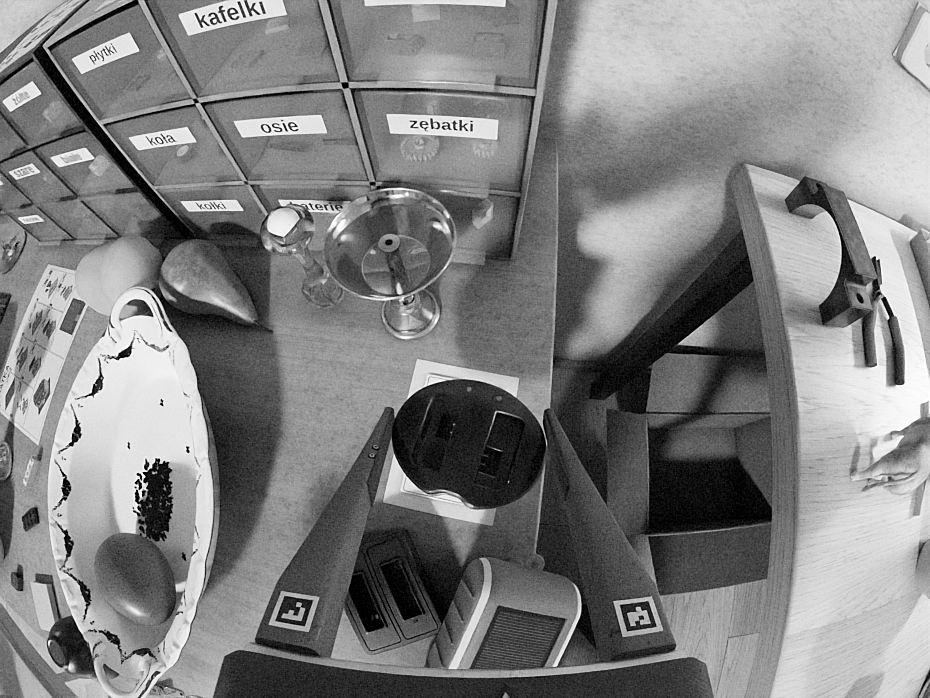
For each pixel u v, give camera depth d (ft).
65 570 0.643
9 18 0.569
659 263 1.907
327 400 0.953
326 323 1.023
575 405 3.367
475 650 0.585
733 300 2.085
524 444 0.648
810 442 0.806
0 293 1.137
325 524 0.444
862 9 0.495
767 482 2.630
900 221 1.123
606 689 0.246
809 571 0.691
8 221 1.304
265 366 0.987
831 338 0.901
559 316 2.646
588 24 0.894
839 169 1.056
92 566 0.710
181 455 0.888
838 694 0.529
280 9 0.462
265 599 0.786
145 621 0.605
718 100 1.007
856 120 0.843
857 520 0.718
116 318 0.844
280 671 0.259
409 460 0.652
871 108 0.769
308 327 1.021
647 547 2.924
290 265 1.089
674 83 1.002
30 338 1.044
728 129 1.096
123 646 0.607
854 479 0.741
